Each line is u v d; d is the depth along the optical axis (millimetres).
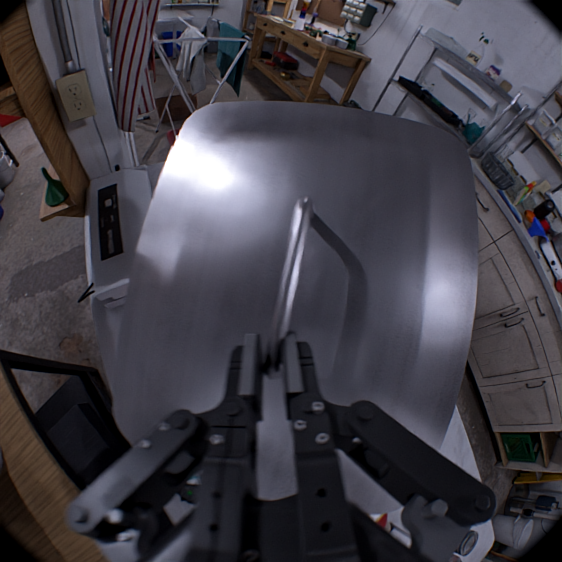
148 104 486
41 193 1212
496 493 977
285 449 127
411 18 1090
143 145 1612
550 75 513
